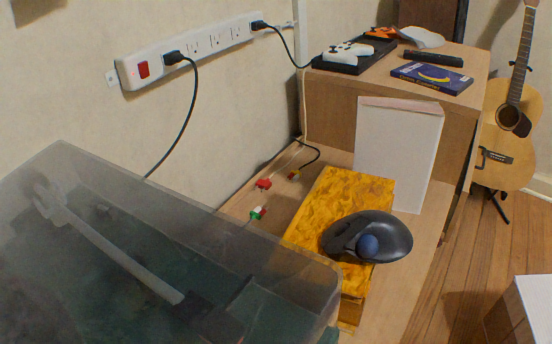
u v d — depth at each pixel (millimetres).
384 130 550
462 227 1314
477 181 1321
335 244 414
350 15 987
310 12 785
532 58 1089
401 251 412
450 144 660
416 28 961
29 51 295
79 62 362
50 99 347
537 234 1246
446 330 984
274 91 786
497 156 1225
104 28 371
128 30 404
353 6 982
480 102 602
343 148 838
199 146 634
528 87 1047
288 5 696
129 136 483
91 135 423
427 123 514
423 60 790
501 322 858
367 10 1090
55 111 360
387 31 969
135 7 395
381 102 532
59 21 311
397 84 669
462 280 1120
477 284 1100
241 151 761
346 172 562
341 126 797
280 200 710
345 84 714
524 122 1113
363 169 620
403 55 810
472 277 1125
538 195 1420
